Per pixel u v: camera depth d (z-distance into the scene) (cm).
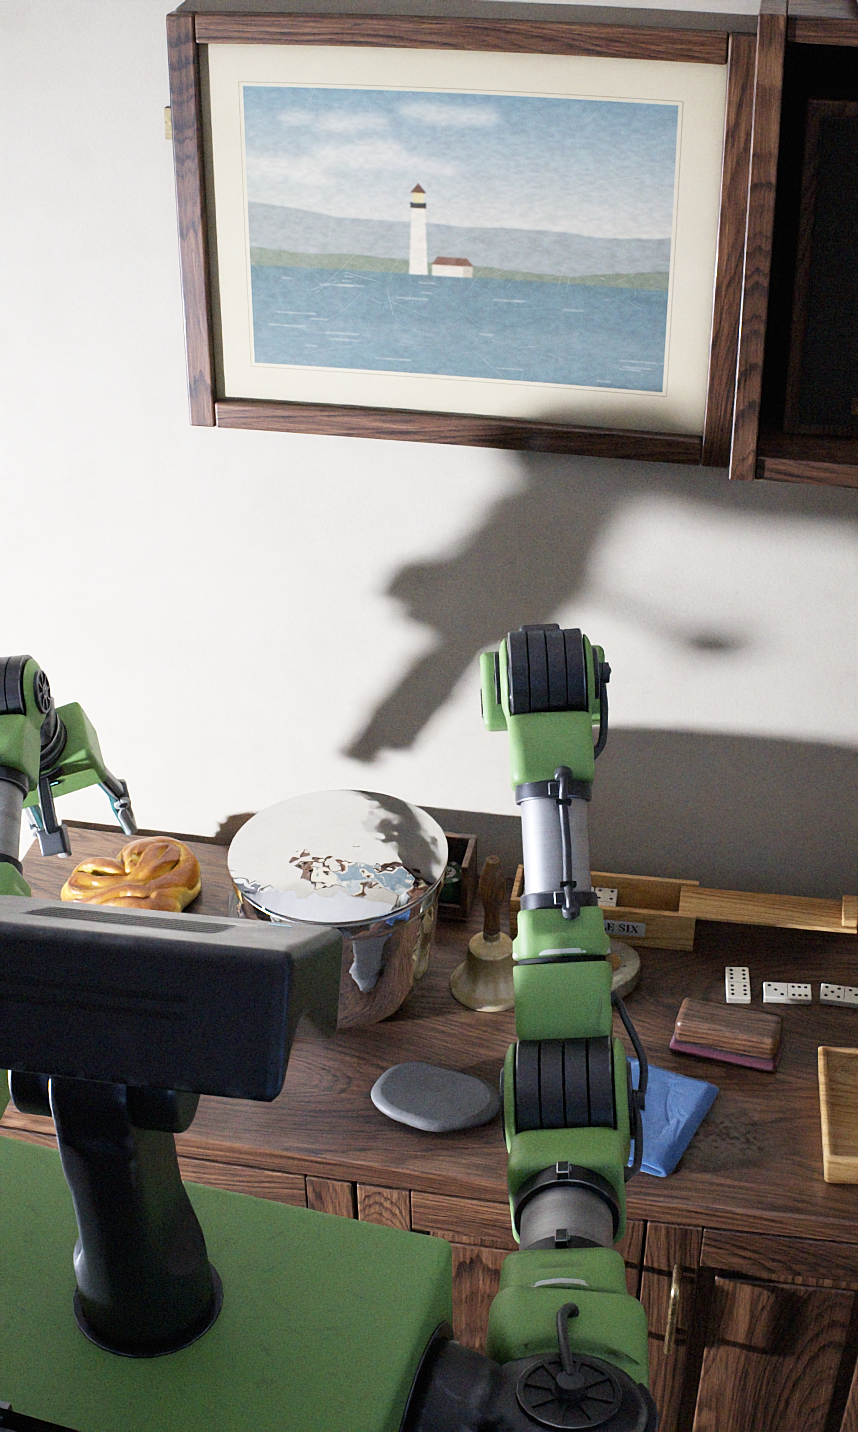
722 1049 167.6
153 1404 86.0
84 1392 86.5
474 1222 158.4
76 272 166.9
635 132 149.4
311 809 170.6
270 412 168.9
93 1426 84.7
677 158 150.0
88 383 173.0
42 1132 163.8
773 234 137.6
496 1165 156.7
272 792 195.1
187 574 182.4
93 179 161.6
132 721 193.6
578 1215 108.9
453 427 166.2
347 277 161.4
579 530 171.6
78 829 200.4
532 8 146.3
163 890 184.0
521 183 153.7
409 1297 92.2
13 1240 95.2
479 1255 161.0
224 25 149.8
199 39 150.8
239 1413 85.7
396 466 171.7
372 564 177.8
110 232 164.1
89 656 190.2
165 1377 87.5
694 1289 158.0
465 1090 162.1
